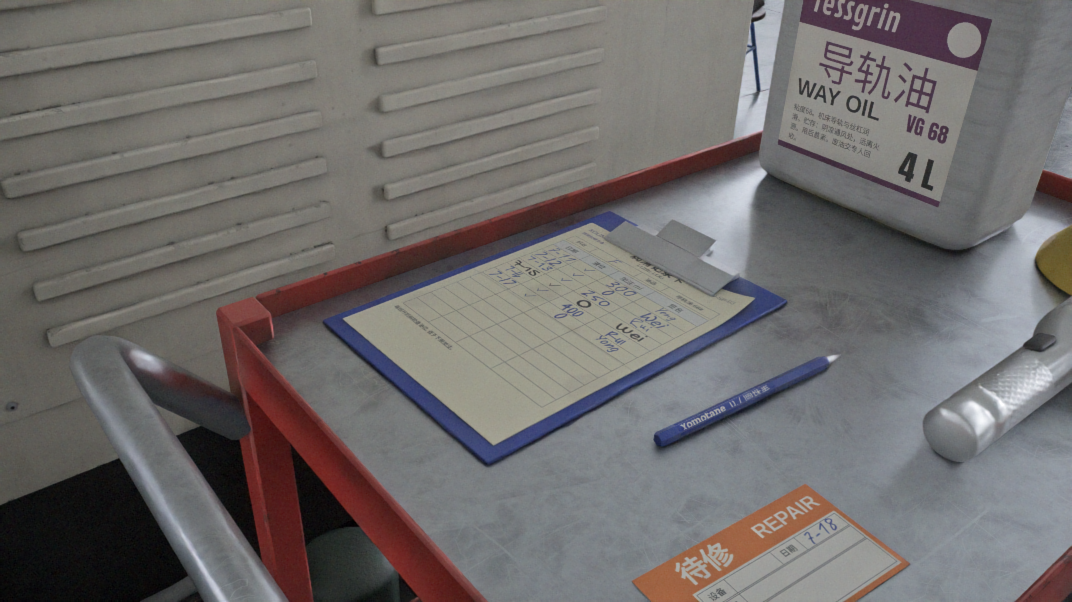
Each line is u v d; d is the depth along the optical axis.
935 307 0.587
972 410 0.450
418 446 0.461
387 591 0.920
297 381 0.505
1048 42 0.575
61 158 0.694
